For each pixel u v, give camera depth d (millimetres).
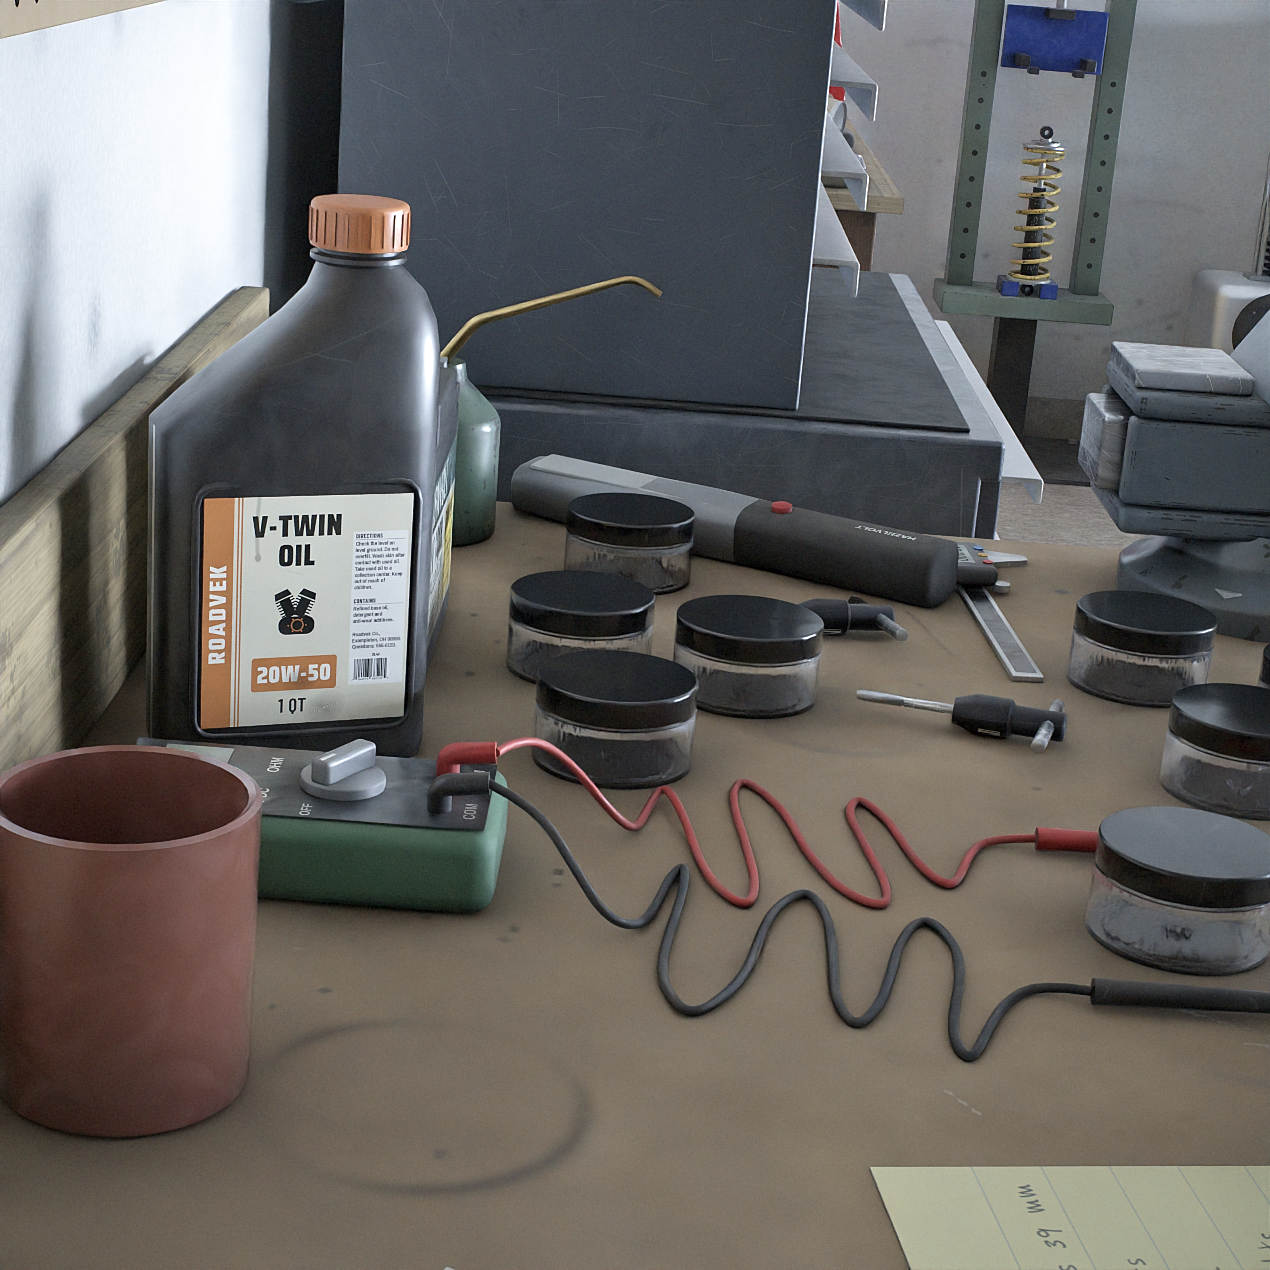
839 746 1054
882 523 1481
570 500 1361
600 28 1418
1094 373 5795
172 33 1145
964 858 932
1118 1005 820
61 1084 682
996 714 1071
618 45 1421
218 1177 674
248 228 1404
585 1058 759
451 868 844
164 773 731
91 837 734
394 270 932
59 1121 687
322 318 921
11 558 848
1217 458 1258
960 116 5605
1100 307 5393
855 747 1054
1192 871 844
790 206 1449
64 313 977
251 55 1367
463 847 842
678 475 1473
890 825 961
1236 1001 817
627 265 1463
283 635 945
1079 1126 740
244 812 688
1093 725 1107
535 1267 643
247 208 1395
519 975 812
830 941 849
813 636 1081
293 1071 736
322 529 937
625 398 1488
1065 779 1036
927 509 1478
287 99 1510
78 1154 680
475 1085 737
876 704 1113
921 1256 661
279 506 927
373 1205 666
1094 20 5274
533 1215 668
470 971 812
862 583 1279
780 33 1417
